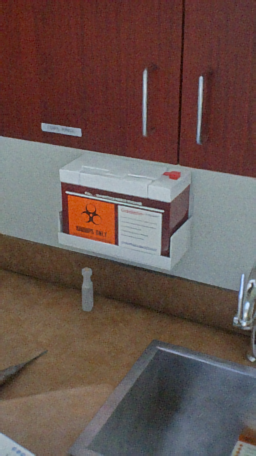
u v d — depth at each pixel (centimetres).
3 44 102.2
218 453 129.4
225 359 132.3
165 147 95.7
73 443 111.4
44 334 140.8
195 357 132.8
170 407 140.8
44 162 149.5
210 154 92.7
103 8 91.8
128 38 91.8
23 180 154.5
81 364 131.2
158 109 93.8
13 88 104.5
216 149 92.0
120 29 91.8
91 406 119.8
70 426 115.1
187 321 144.9
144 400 133.3
